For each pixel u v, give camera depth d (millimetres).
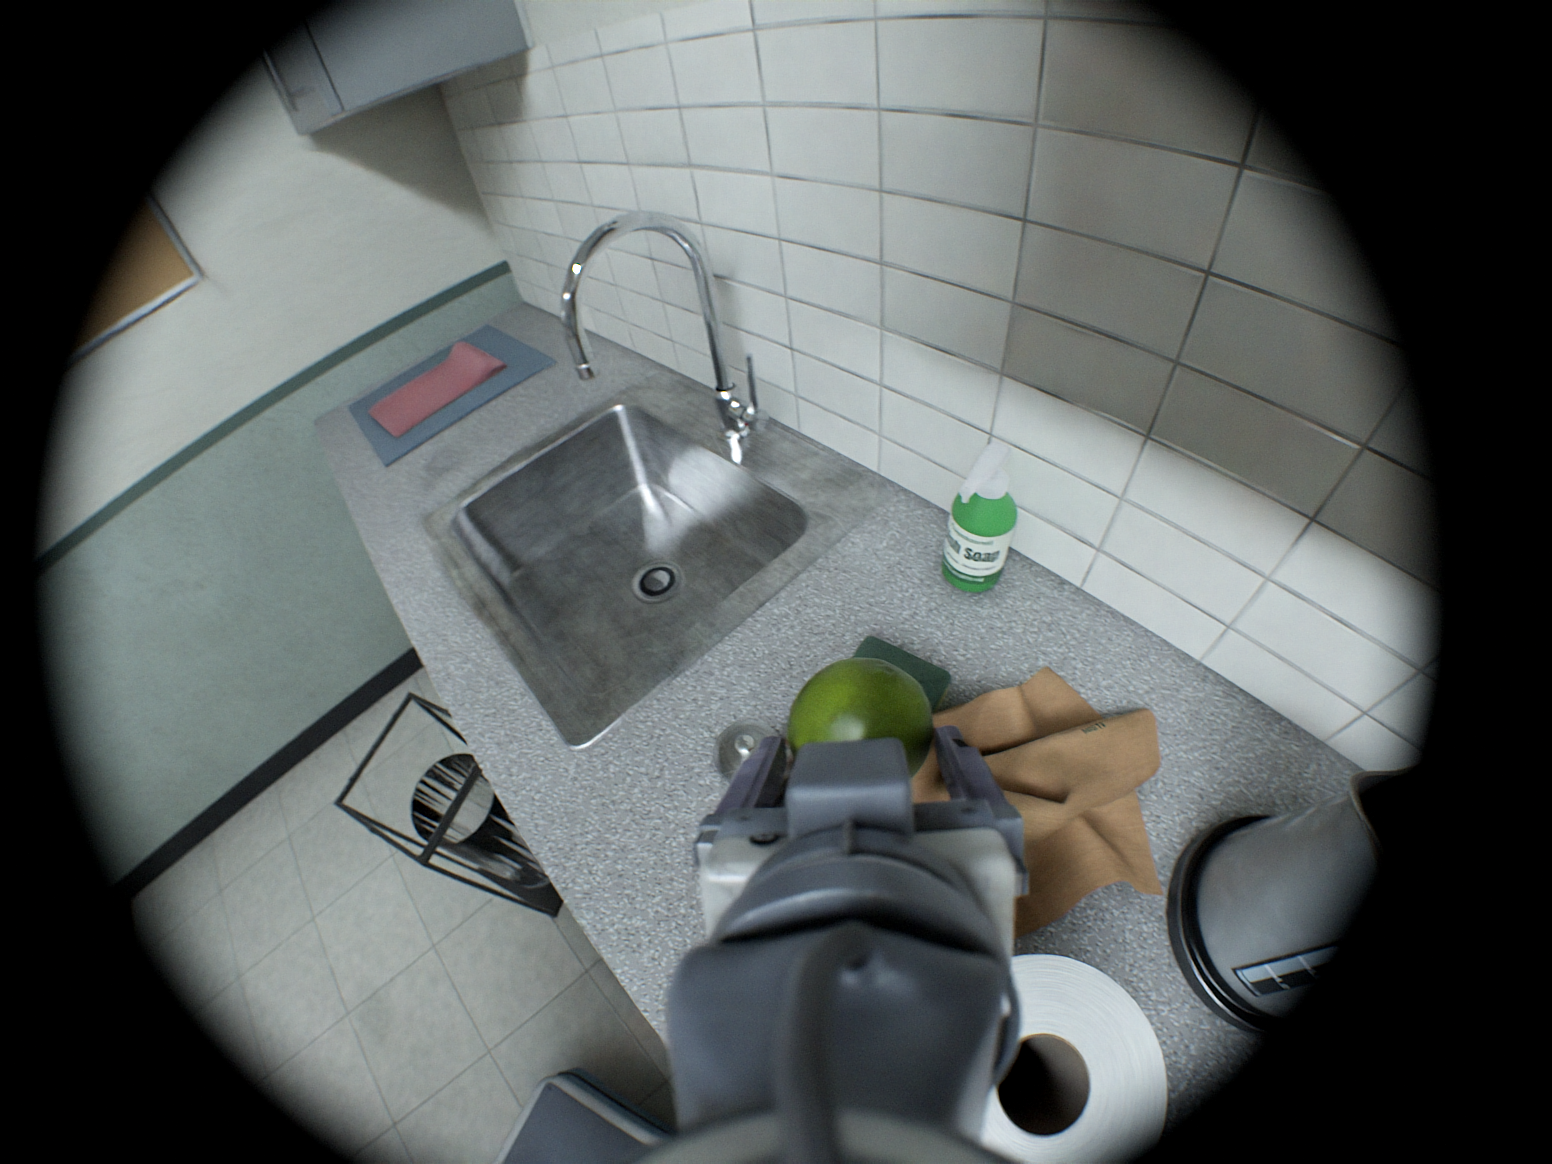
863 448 764
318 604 1473
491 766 578
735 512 910
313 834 1486
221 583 1247
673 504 1048
